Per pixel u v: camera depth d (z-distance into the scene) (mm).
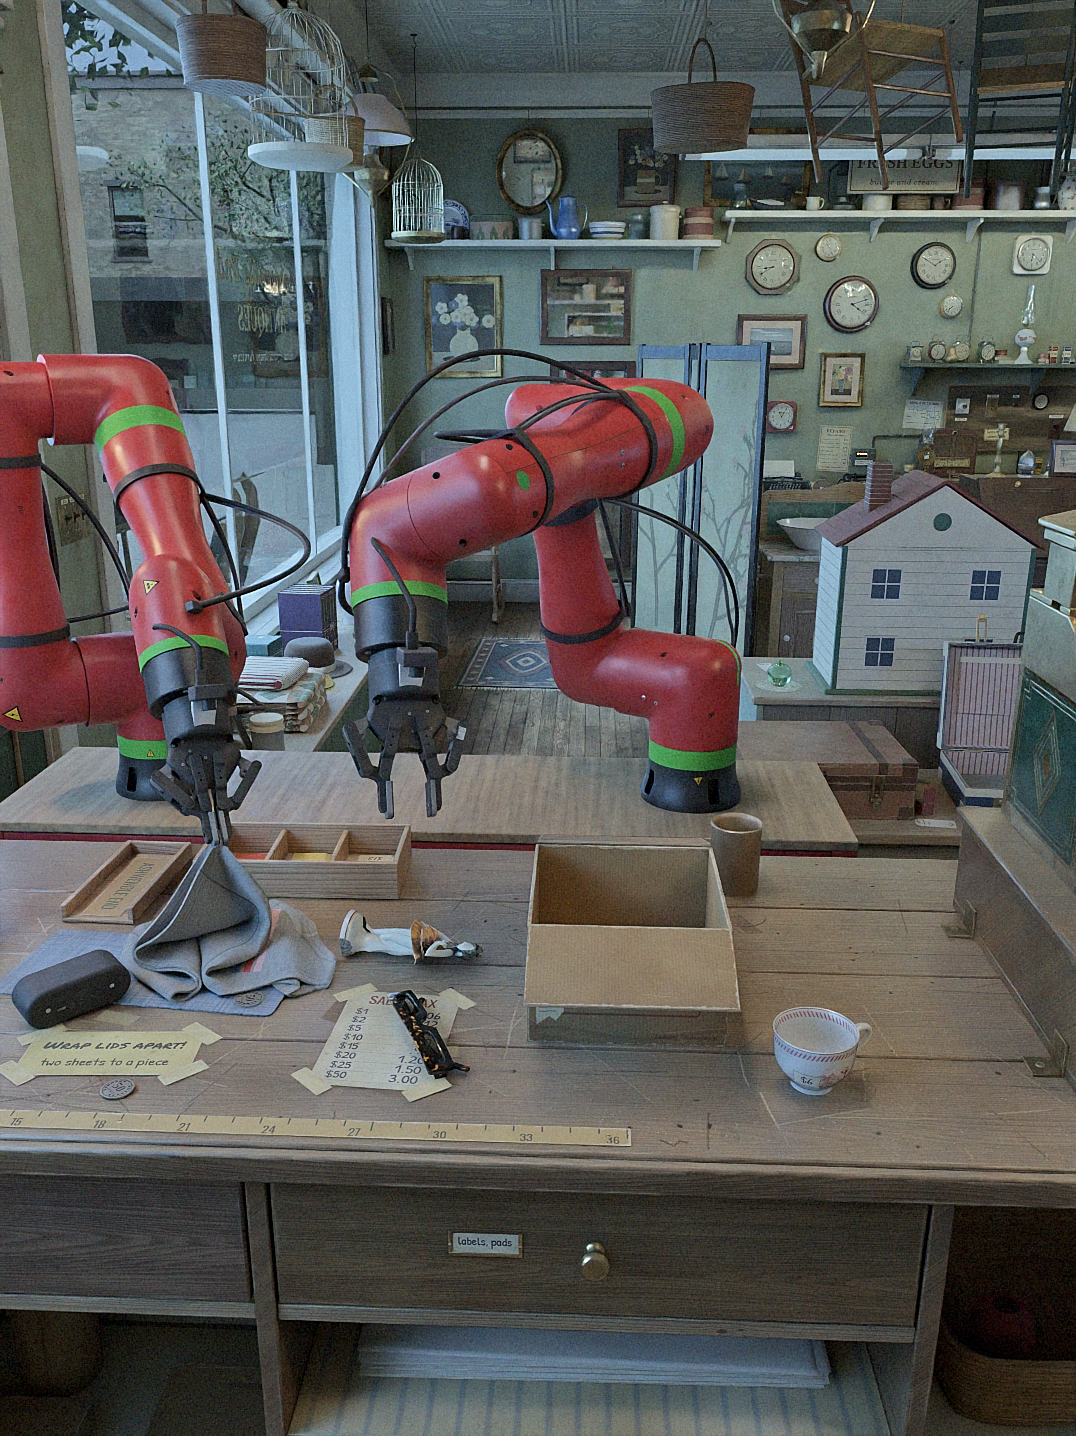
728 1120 1059
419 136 6915
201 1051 1160
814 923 1424
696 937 1118
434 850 1627
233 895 1333
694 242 6759
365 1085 1105
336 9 5241
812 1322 1083
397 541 1223
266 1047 1167
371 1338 1242
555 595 1742
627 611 1657
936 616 3362
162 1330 1840
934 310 7083
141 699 1750
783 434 7341
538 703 5503
